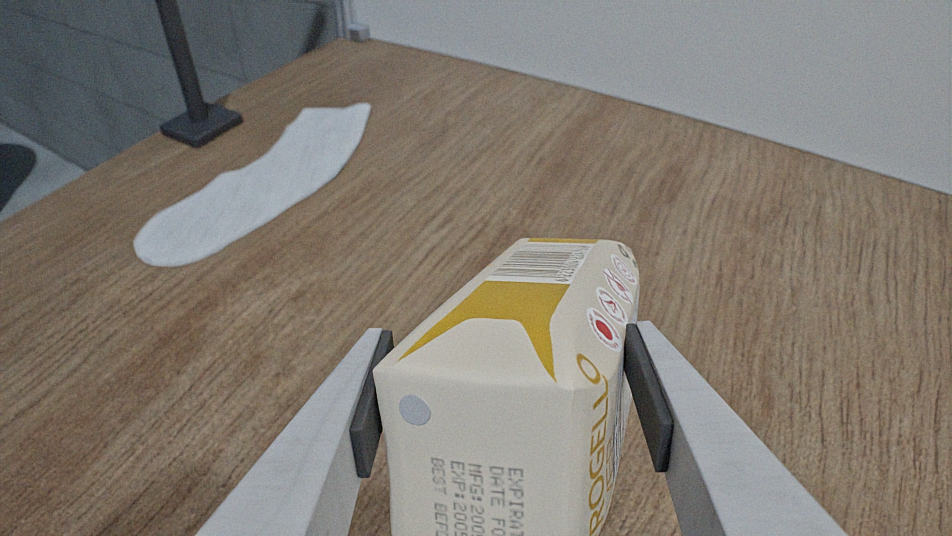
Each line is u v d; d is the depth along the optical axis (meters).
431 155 0.564
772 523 0.070
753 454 0.082
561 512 0.101
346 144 0.566
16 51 1.956
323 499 0.082
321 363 0.386
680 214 0.492
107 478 0.325
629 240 0.469
